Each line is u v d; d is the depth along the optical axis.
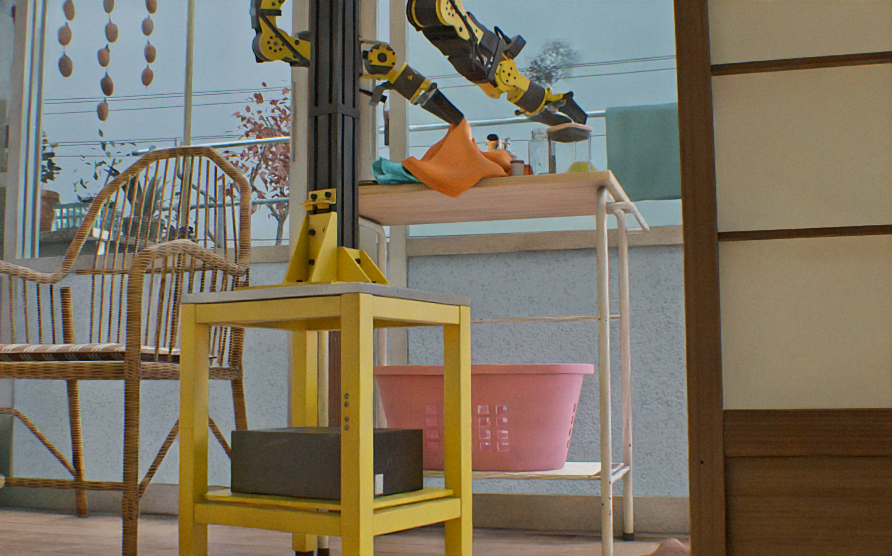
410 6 1.777
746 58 0.921
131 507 1.801
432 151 2.004
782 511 0.860
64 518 2.433
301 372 1.877
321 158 1.712
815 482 0.855
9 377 2.215
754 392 0.892
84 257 2.615
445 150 1.963
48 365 1.880
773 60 0.899
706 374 0.879
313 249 1.698
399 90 1.980
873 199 0.877
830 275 0.882
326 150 1.708
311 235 1.703
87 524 2.333
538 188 1.878
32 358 1.956
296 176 2.456
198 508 1.607
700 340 0.883
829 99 0.896
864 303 0.872
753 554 0.864
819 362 0.878
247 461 1.636
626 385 2.098
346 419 1.463
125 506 1.800
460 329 1.706
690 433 0.879
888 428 0.832
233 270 2.207
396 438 1.629
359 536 1.436
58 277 2.410
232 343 2.222
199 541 1.618
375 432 1.584
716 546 0.863
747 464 0.873
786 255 0.895
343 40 1.736
